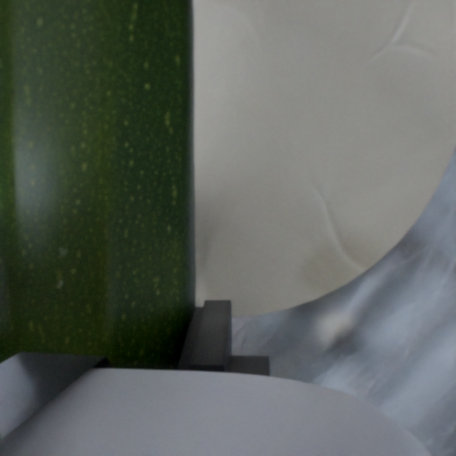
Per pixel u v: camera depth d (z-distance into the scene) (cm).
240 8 21.6
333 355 27.1
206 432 5.4
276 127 23.0
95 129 10.7
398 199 23.8
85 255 11.2
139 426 5.5
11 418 5.2
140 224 11.4
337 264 24.8
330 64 22.2
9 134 10.9
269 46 22.0
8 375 6.3
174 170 11.5
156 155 11.2
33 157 10.9
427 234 25.0
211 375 6.5
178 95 11.2
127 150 10.9
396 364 27.2
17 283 11.4
